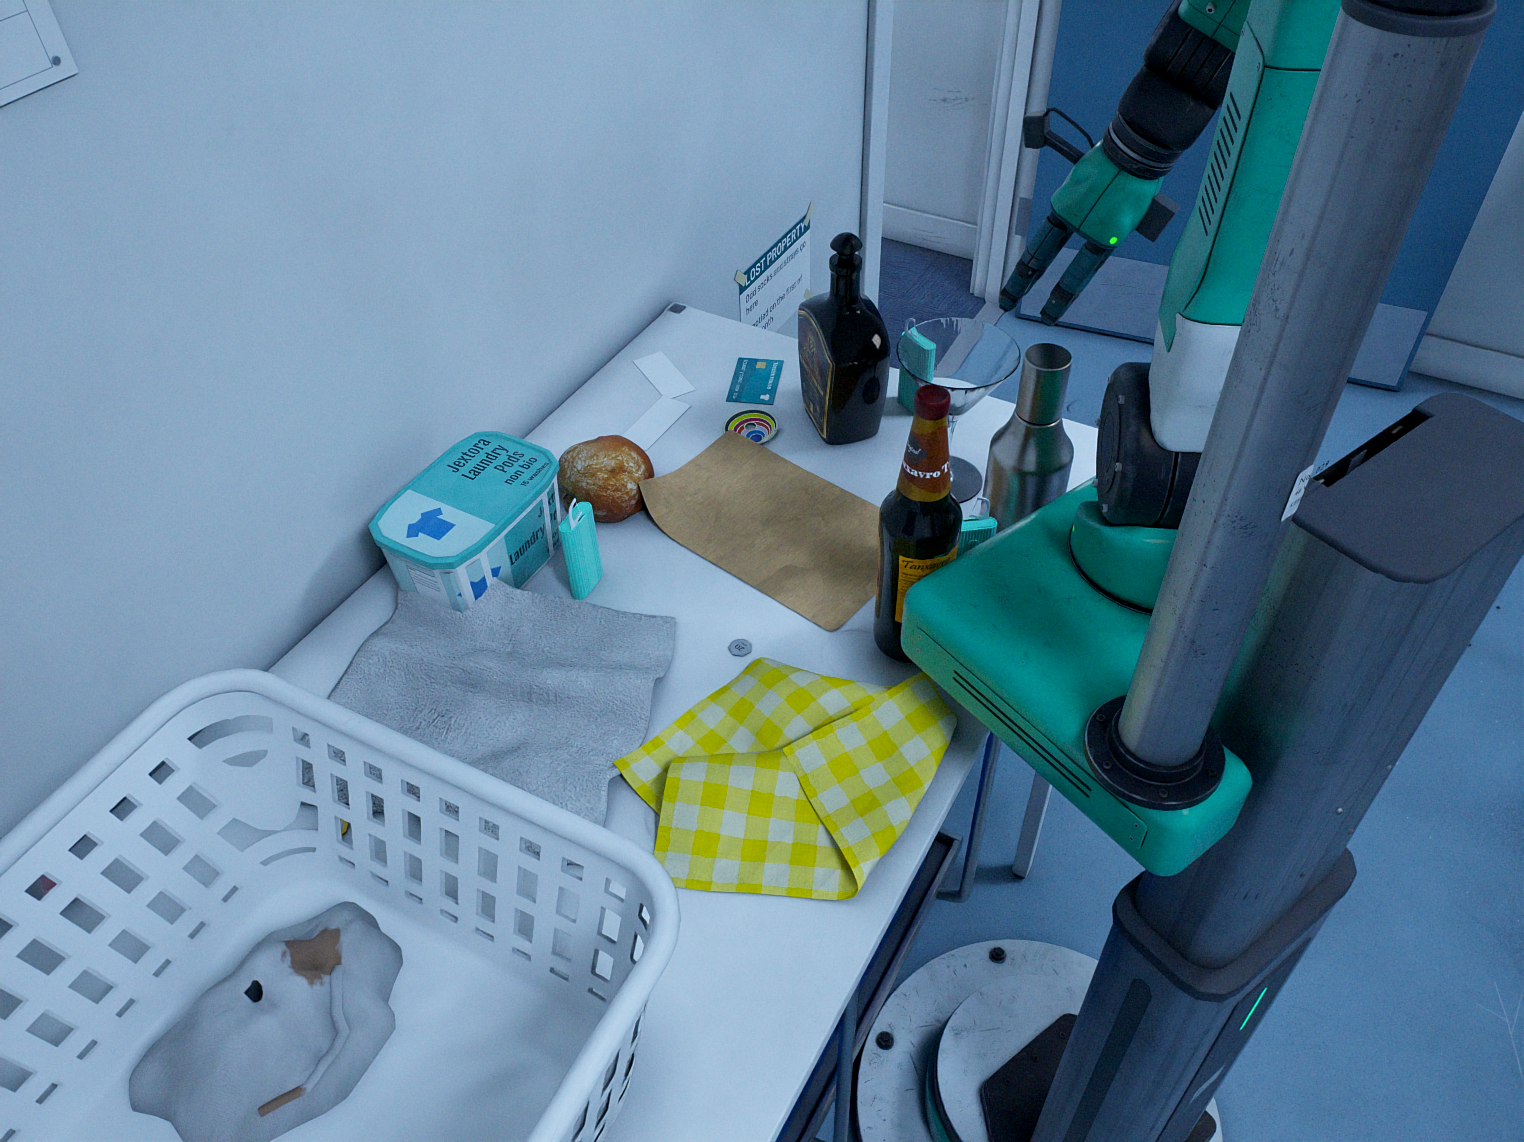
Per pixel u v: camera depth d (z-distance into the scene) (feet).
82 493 2.766
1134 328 9.433
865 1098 5.190
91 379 2.688
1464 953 5.759
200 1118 2.441
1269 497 1.911
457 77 3.375
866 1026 5.155
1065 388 3.267
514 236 3.836
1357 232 1.578
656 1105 2.555
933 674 2.974
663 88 4.296
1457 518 2.185
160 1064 2.469
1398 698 2.475
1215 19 2.509
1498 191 8.086
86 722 2.995
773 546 3.783
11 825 2.902
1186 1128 4.361
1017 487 3.431
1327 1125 5.210
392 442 3.653
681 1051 2.637
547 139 3.818
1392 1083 5.330
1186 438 2.512
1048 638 2.783
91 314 2.635
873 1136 5.076
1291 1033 5.504
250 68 2.779
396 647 3.428
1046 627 2.808
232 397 3.055
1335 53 1.488
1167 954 3.167
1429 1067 5.376
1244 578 2.045
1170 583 2.155
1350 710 2.351
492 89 3.517
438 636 3.522
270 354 3.117
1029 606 2.858
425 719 3.309
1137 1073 3.555
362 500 3.622
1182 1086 3.599
